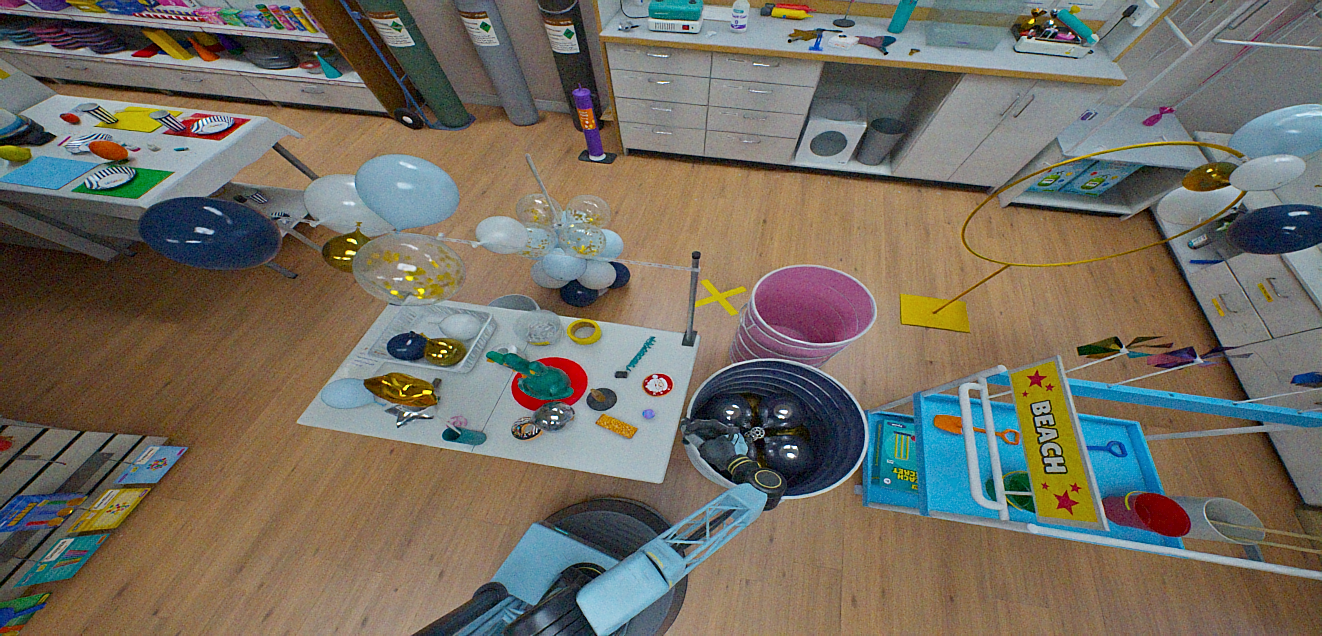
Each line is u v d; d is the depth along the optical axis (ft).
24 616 4.757
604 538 4.597
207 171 5.961
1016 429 4.470
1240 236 4.009
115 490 5.222
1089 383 3.497
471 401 3.995
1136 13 6.330
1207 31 7.013
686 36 7.042
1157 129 7.959
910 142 8.361
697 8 6.712
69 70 10.575
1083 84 6.618
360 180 2.734
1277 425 3.781
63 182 5.613
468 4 7.691
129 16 9.123
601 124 10.213
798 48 6.854
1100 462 4.289
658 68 7.492
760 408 5.446
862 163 9.222
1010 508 4.038
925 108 8.008
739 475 2.890
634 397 4.036
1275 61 7.272
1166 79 7.818
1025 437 3.028
